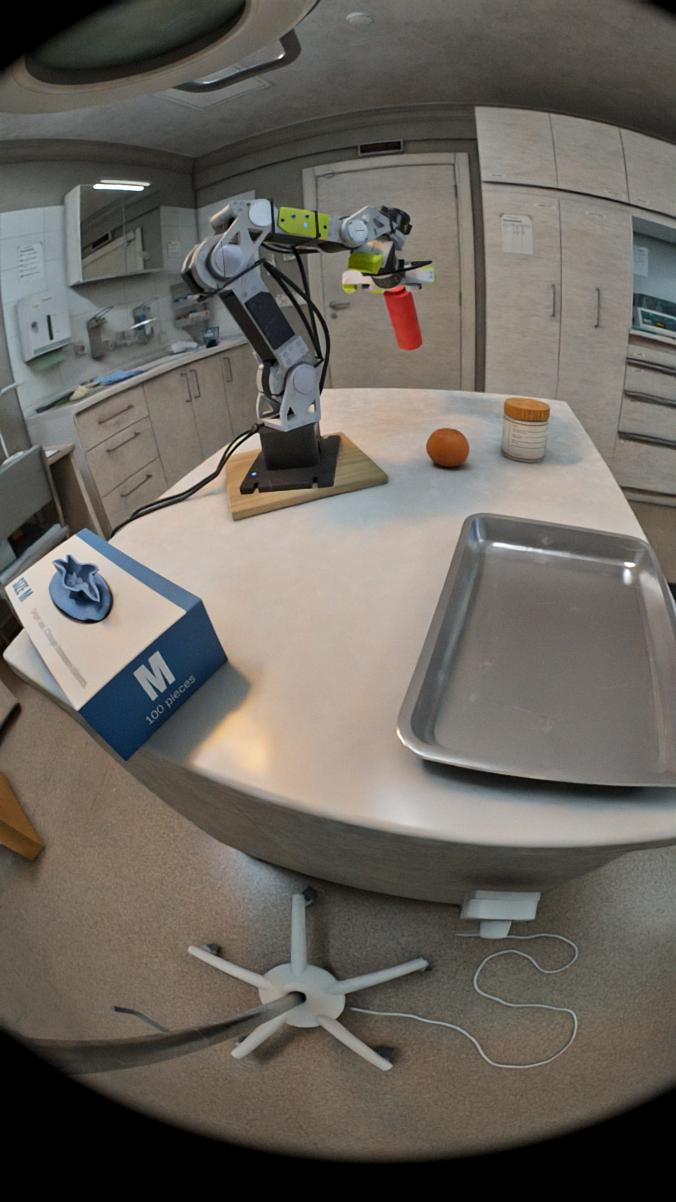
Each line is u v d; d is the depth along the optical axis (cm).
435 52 68.4
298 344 47.3
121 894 59.4
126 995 32.5
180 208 186.4
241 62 63.0
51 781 83.1
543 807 19.9
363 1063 28.0
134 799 85.4
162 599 27.2
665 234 137.4
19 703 105.6
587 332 161.3
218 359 216.8
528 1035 30.5
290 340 47.1
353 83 101.2
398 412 83.2
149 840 75.6
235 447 58.6
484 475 56.4
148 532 48.7
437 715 26.3
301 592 37.8
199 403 208.7
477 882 37.2
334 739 25.2
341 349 257.9
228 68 65.2
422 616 34.5
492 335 176.4
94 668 21.5
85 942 42.2
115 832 75.1
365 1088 20.5
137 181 125.4
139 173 136.0
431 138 150.0
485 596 35.9
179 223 192.8
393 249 49.0
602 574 37.2
